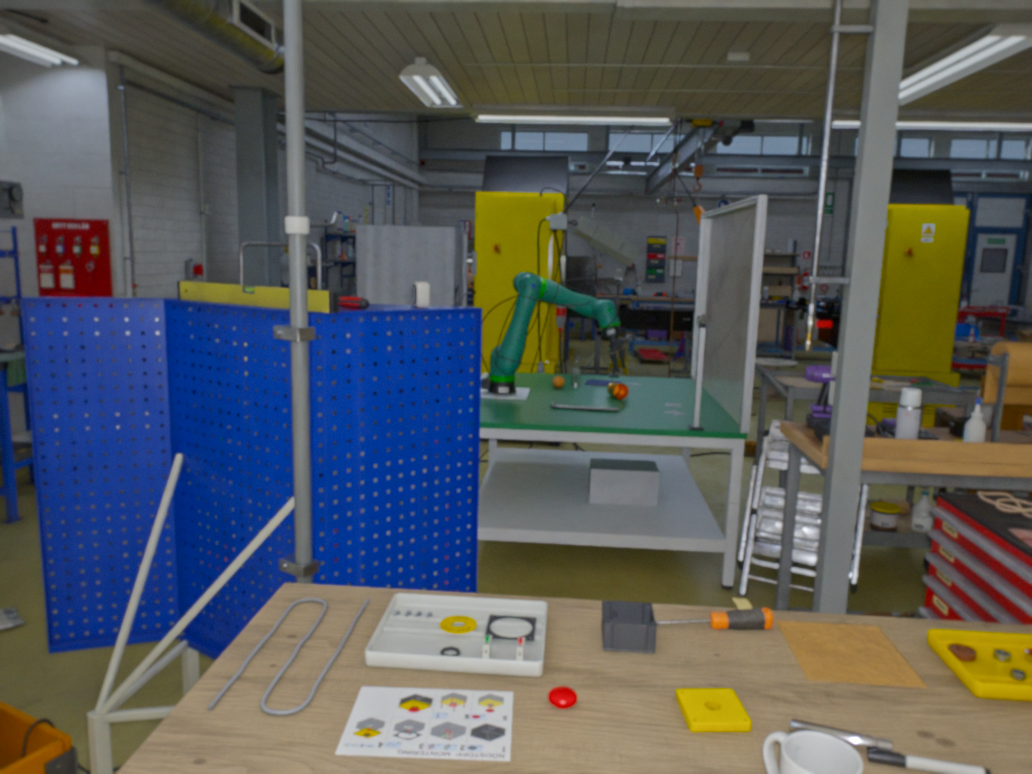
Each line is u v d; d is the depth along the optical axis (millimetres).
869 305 2211
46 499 2164
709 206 13666
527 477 4388
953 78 4194
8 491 4102
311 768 908
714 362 4245
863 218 2173
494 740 968
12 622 3003
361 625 1256
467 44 4314
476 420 2193
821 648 1222
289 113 1696
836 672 1151
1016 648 1231
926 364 6360
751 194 13481
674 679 1121
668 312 9605
